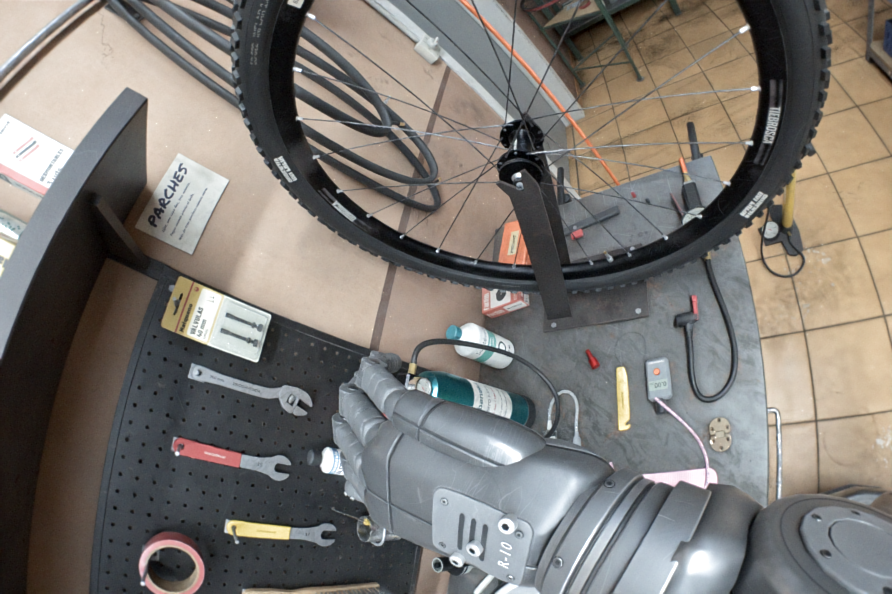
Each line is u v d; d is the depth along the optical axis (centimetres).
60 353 25.0
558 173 126.4
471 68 147.0
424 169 81.7
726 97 139.0
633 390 55.4
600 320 64.9
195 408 39.4
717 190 54.8
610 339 62.6
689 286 54.2
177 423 37.0
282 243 56.1
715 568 5.5
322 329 59.1
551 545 8.8
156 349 36.9
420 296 77.5
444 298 82.8
